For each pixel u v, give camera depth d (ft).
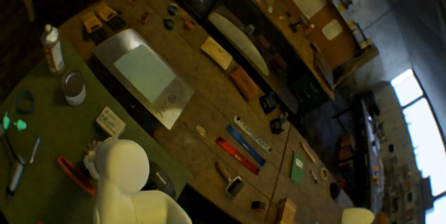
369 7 15.062
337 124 13.792
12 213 0.683
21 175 0.899
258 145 3.864
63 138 1.390
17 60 2.914
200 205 5.258
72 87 1.429
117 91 2.566
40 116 1.262
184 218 0.775
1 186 0.674
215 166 3.110
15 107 1.042
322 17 7.451
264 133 4.103
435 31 4.824
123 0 3.178
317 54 7.599
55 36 1.168
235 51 8.985
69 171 1.242
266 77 8.687
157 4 3.687
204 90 3.576
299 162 4.427
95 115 1.702
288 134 4.640
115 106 1.882
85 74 1.753
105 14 2.773
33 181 1.010
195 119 3.227
